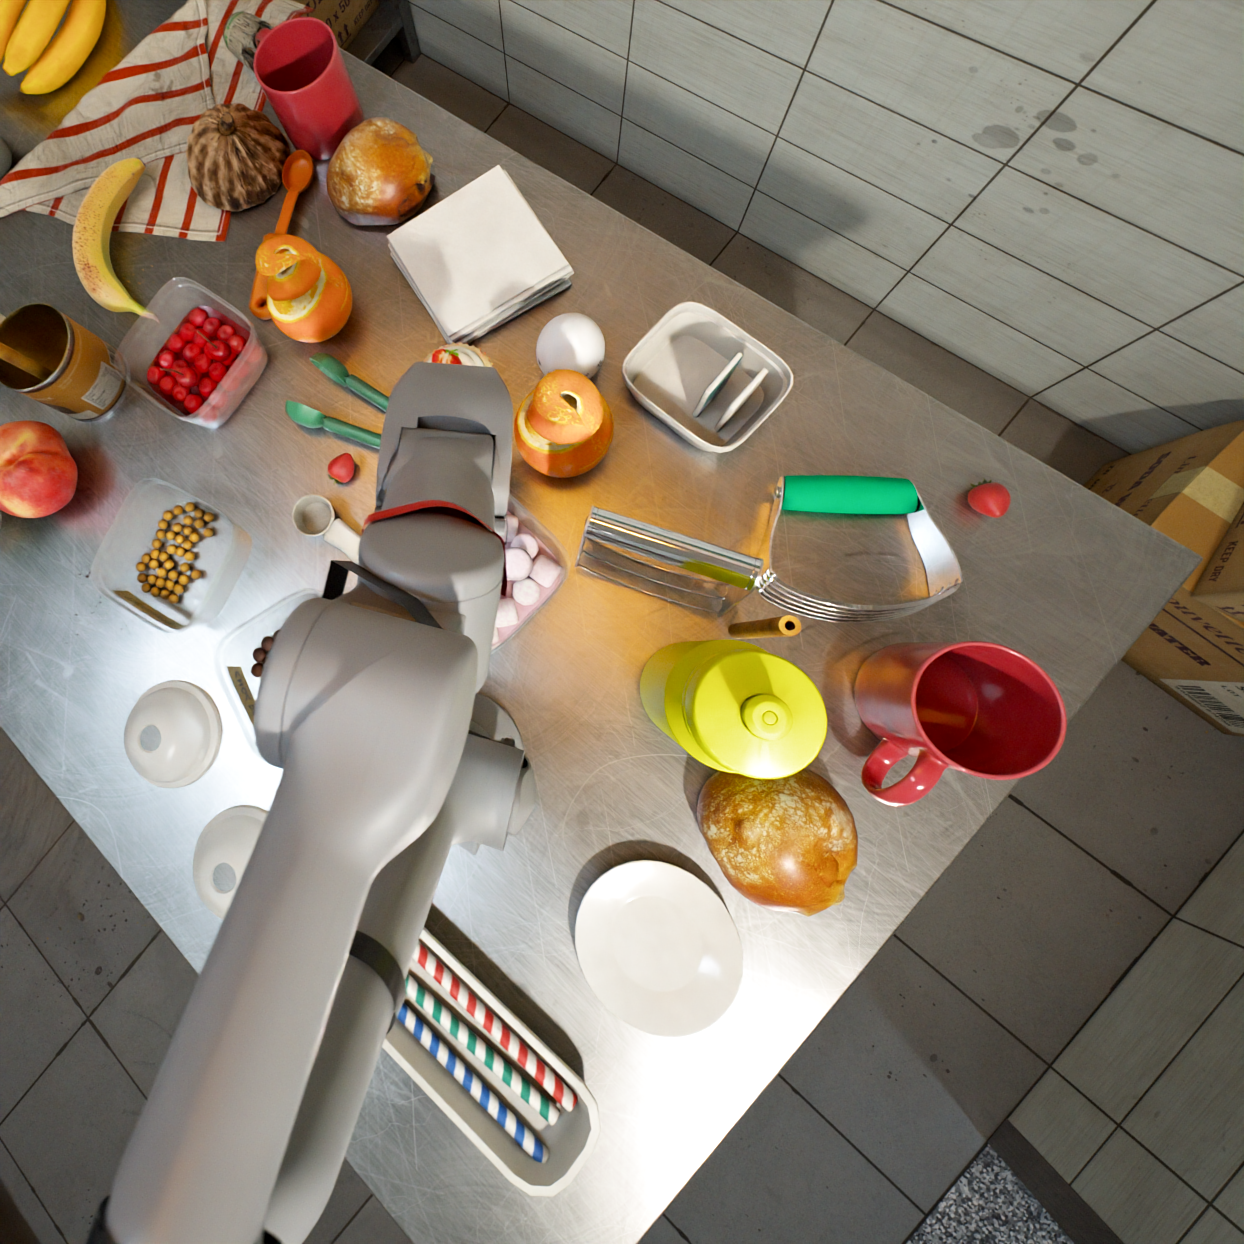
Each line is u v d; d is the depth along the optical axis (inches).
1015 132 37.77
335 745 9.58
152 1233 6.90
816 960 20.69
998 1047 45.92
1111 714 47.88
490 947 22.75
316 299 25.69
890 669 19.77
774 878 19.43
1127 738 47.43
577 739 23.34
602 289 26.10
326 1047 11.92
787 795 19.84
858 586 22.30
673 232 61.39
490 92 68.27
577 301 26.24
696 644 17.71
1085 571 20.99
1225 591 36.32
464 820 18.28
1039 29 33.20
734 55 45.90
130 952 60.30
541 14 54.91
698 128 53.39
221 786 25.83
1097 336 44.51
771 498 23.38
